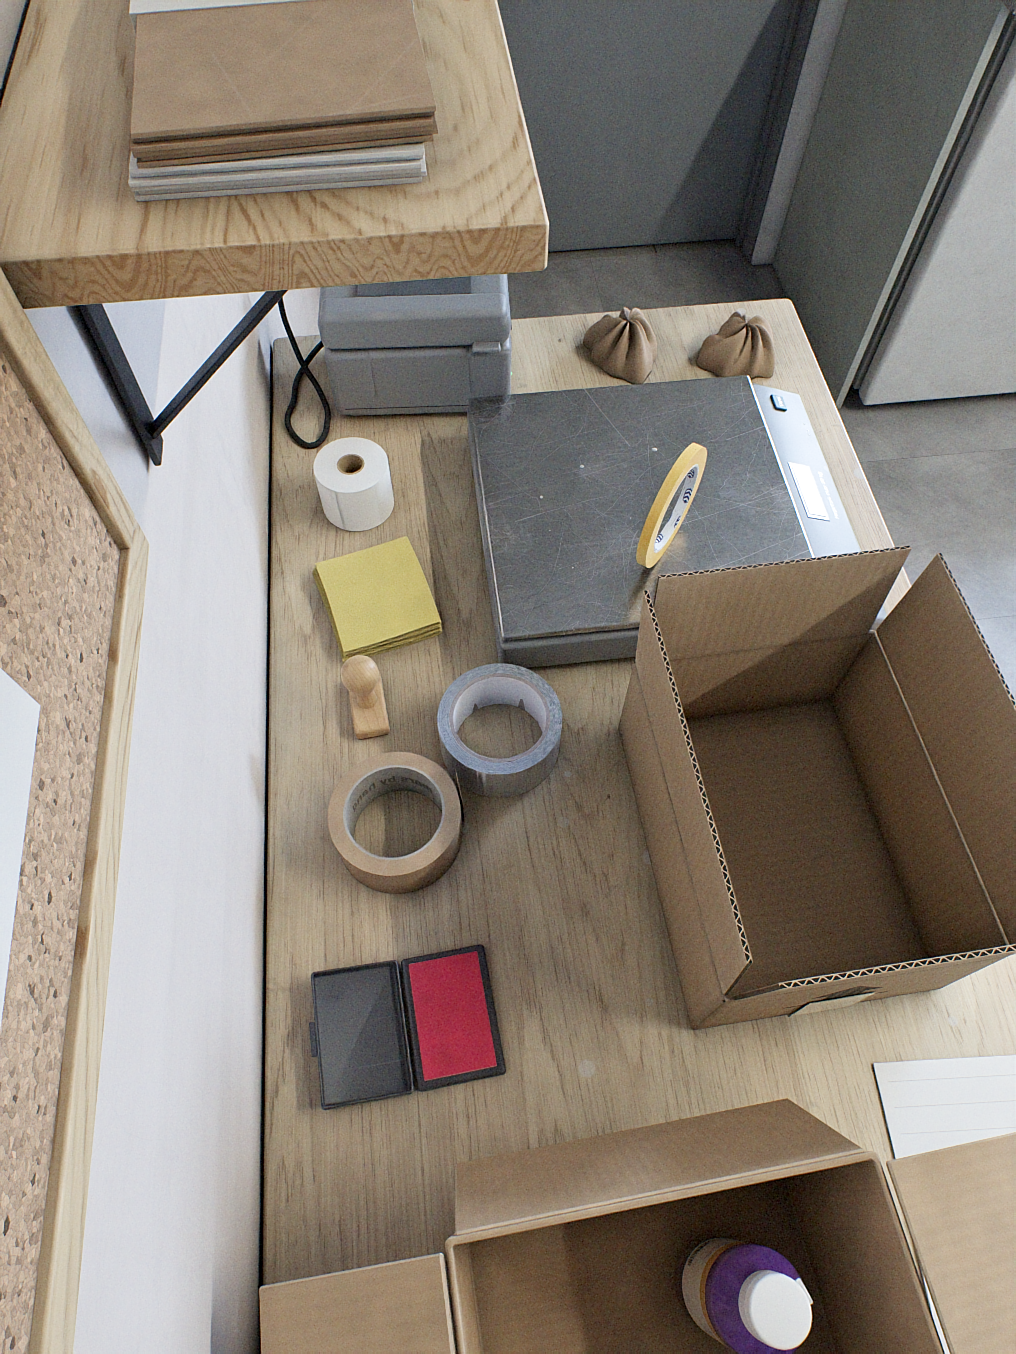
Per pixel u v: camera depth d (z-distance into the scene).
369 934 0.705
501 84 0.387
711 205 2.444
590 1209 0.458
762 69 2.156
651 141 2.273
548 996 0.682
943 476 2.114
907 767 0.686
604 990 0.685
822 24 1.983
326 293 0.884
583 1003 0.680
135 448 0.521
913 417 2.209
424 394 0.947
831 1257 0.553
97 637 0.384
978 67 1.548
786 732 0.789
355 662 0.738
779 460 0.890
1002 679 0.575
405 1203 0.615
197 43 0.350
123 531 0.416
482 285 0.894
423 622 0.824
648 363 1.004
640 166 2.326
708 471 0.865
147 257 0.333
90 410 0.457
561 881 0.726
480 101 0.380
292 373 1.014
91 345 0.468
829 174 2.112
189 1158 0.488
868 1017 0.676
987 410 2.222
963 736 0.614
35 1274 0.281
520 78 2.107
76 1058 0.315
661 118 2.227
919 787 0.672
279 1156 0.628
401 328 0.874
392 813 0.754
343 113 0.327
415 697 0.809
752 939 0.699
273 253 0.337
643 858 0.736
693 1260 0.549
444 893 0.721
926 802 0.665
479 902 0.718
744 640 0.691
